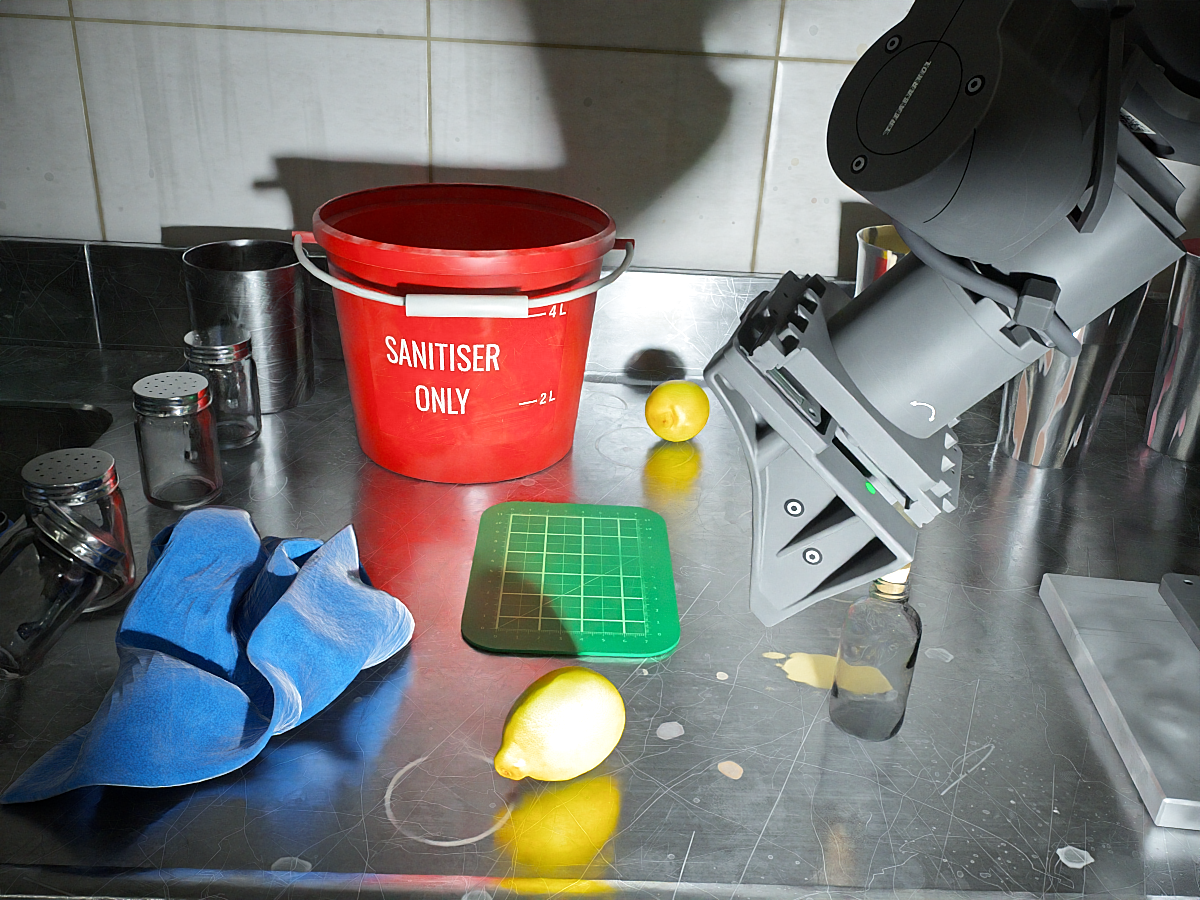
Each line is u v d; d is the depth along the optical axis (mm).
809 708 585
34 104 929
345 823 492
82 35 906
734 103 937
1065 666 634
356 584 594
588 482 818
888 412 372
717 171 962
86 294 985
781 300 390
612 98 934
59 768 506
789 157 957
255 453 832
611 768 534
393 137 945
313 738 543
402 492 787
